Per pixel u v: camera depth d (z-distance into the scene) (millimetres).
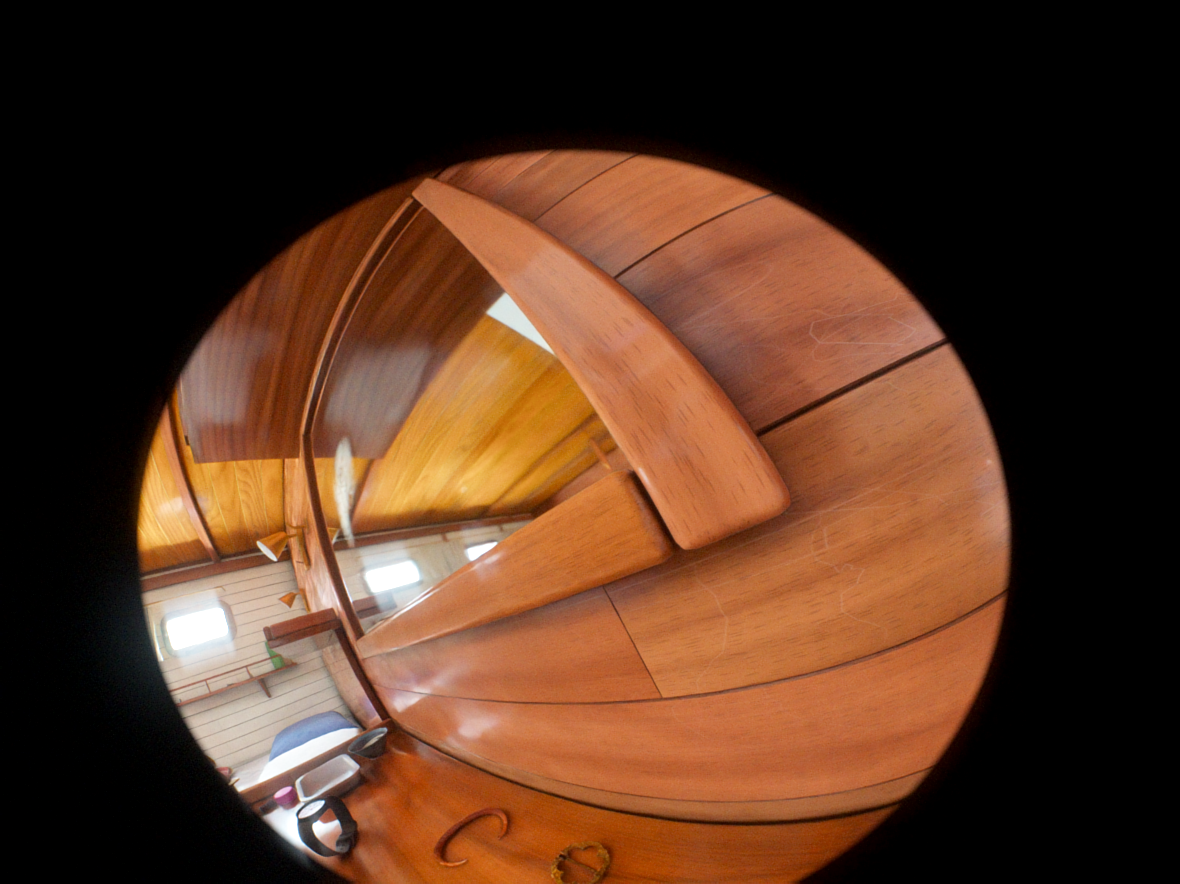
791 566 69
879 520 52
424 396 127
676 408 59
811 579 66
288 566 1237
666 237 59
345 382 204
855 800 54
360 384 180
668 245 60
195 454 248
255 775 438
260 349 207
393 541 176
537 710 146
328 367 248
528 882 80
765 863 52
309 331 241
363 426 182
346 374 202
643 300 72
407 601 183
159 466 332
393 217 121
